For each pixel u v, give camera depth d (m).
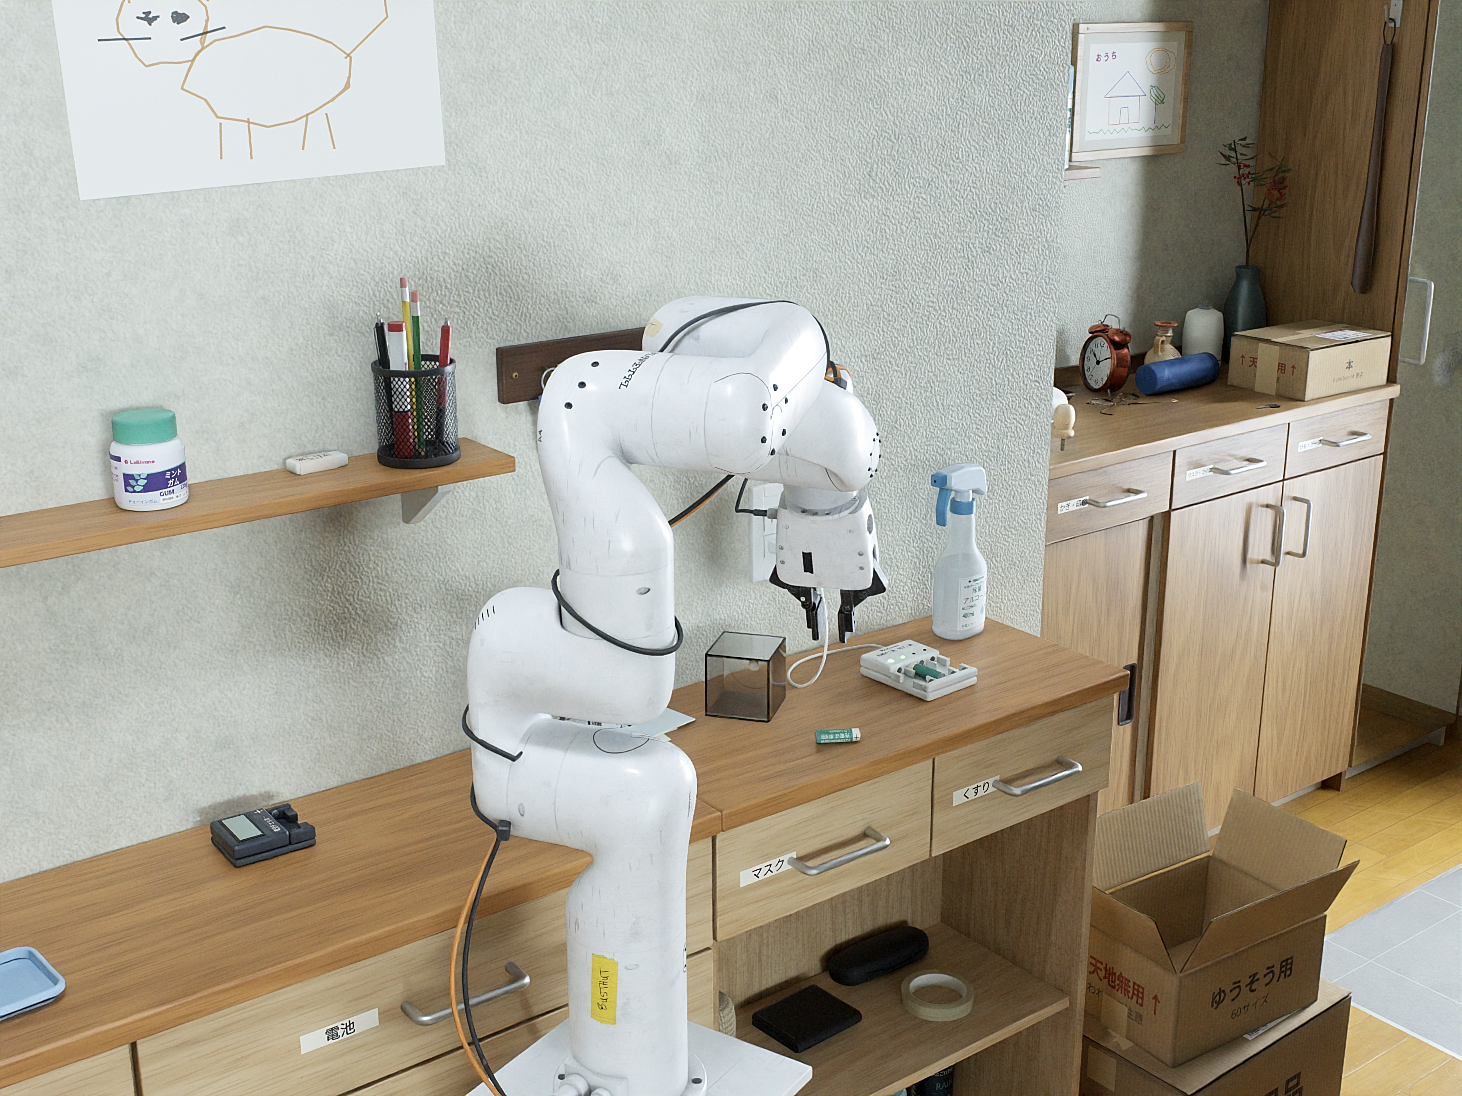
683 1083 1.403
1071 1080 2.318
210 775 1.733
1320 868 2.479
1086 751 2.134
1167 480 3.077
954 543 2.237
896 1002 2.275
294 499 1.603
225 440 1.659
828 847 1.892
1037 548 2.424
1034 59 2.194
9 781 1.610
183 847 1.693
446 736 1.895
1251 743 3.445
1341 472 3.410
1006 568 2.394
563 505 1.246
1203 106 3.479
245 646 1.723
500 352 1.807
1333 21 3.405
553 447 1.246
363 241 1.697
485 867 1.326
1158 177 3.447
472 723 1.321
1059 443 2.990
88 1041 1.395
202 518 1.553
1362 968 3.061
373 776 1.845
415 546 1.814
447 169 1.733
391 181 1.700
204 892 1.608
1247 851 2.579
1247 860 2.577
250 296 1.640
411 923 1.561
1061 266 3.336
